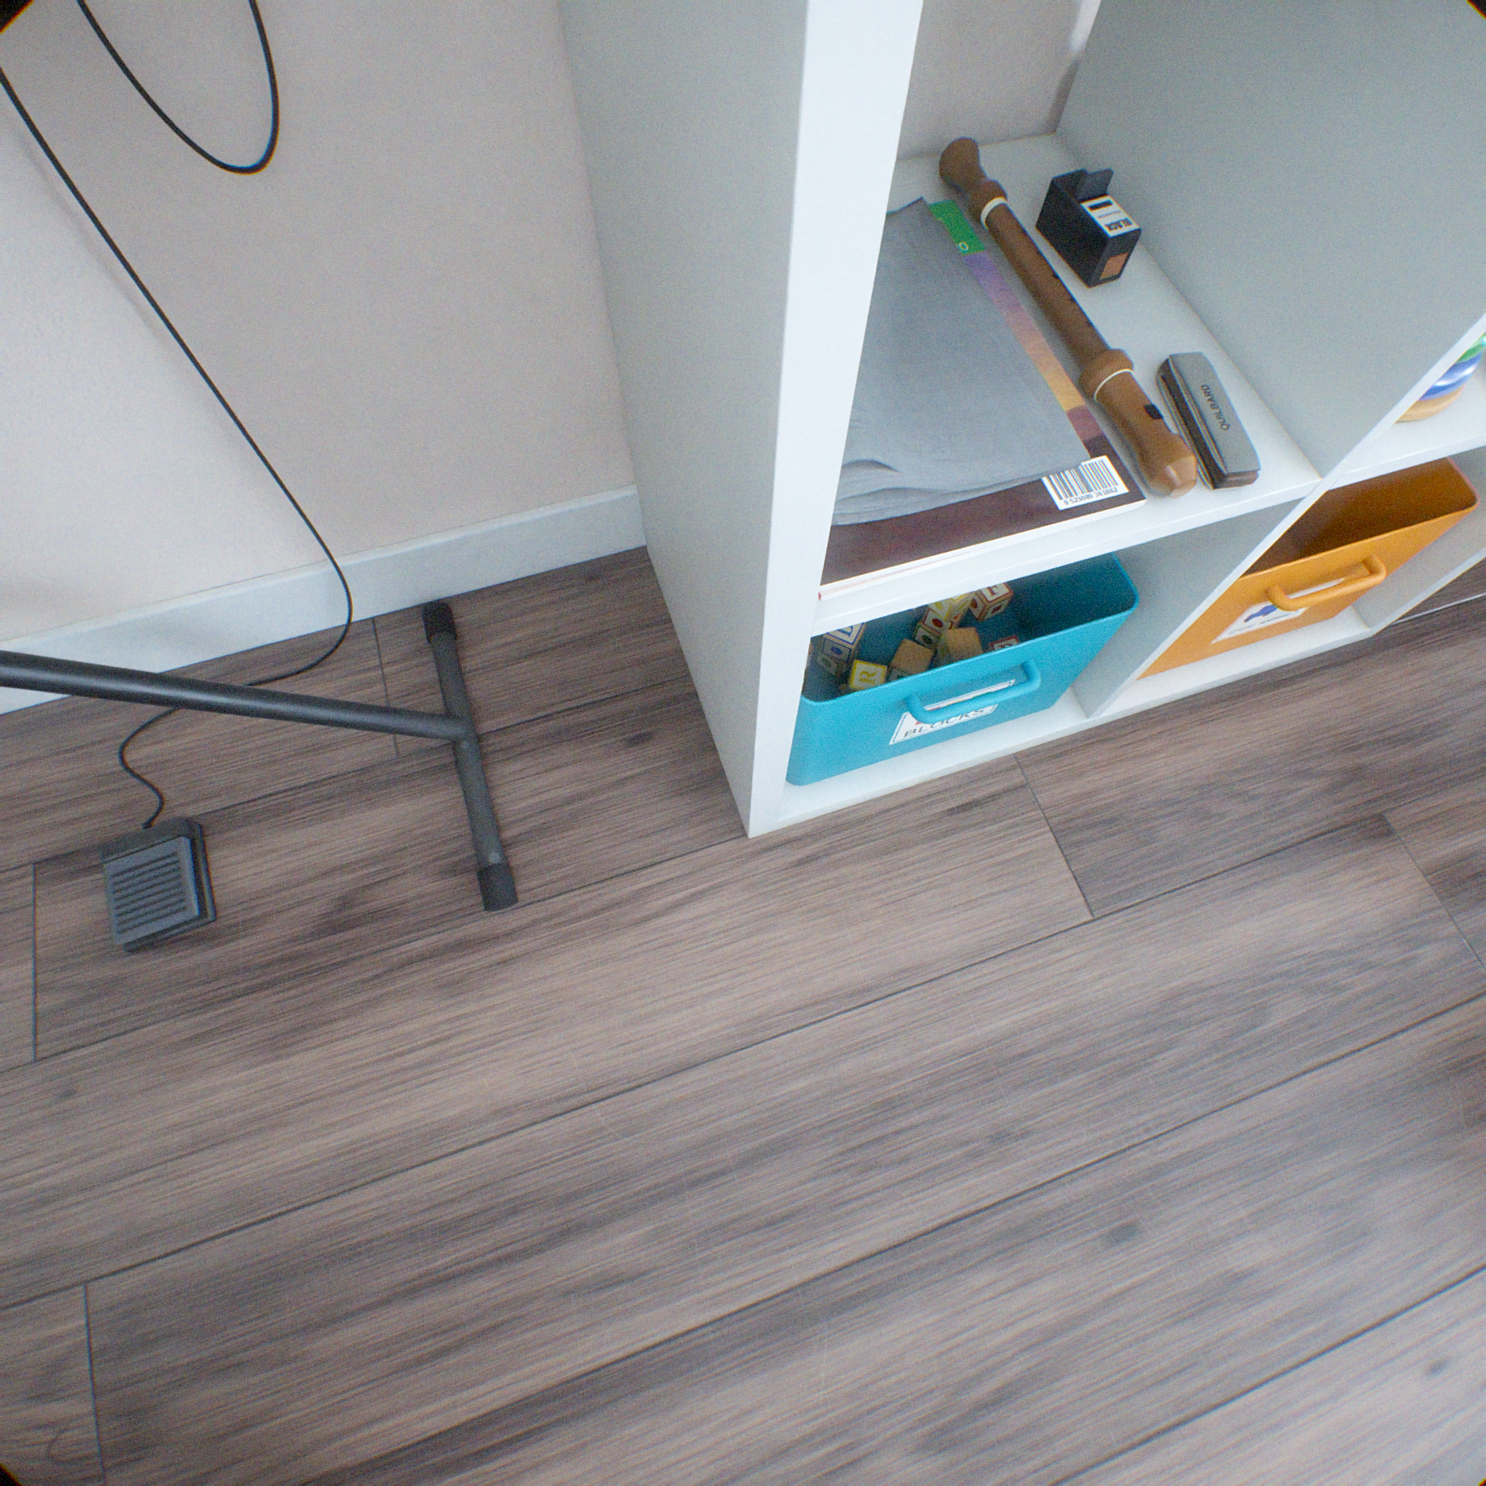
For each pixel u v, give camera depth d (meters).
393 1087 0.704
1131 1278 0.663
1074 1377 0.636
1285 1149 0.705
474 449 0.744
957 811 0.819
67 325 0.536
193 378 0.597
